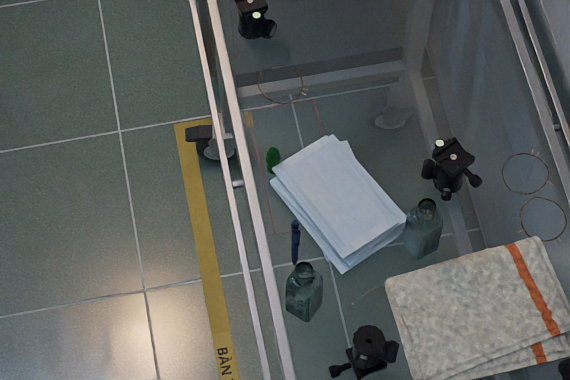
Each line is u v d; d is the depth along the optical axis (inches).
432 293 68.73
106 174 111.33
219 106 114.64
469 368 66.83
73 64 116.72
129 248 107.97
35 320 104.88
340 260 69.68
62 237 108.45
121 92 115.31
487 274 69.24
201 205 109.89
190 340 104.08
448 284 68.95
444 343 67.40
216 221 109.19
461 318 68.07
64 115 114.15
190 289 106.22
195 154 112.27
